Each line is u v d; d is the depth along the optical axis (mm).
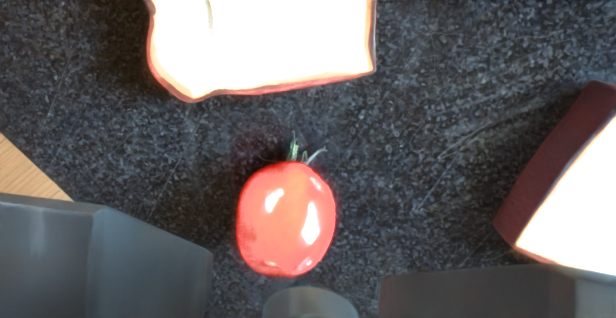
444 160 348
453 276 98
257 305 389
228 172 360
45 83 351
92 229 80
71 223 81
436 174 351
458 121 340
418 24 324
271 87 315
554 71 327
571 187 322
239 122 350
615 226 327
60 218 81
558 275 70
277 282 382
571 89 329
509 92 332
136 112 353
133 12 333
